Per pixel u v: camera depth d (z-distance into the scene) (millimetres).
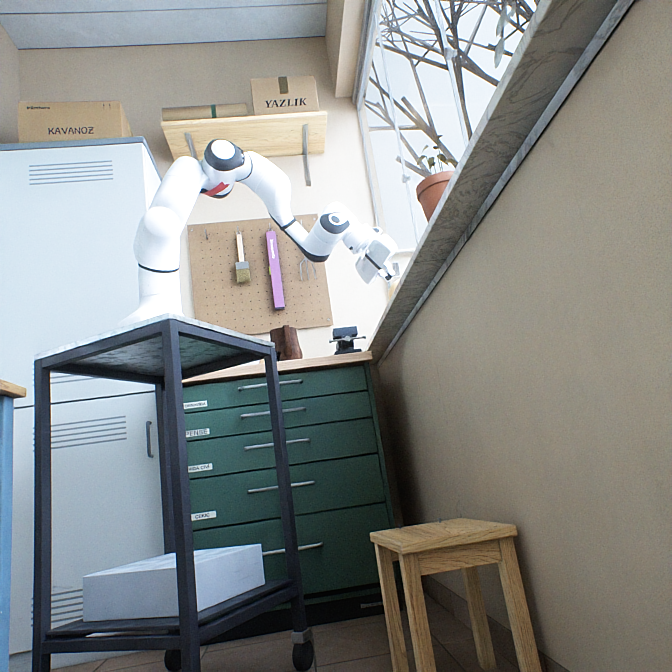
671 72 593
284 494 1518
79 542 1895
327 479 1928
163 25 2791
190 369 1735
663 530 689
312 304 2592
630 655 798
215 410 1961
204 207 2696
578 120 764
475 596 1288
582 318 807
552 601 1023
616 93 681
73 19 2700
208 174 1714
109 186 2233
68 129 2338
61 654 1836
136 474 1963
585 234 776
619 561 792
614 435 764
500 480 1203
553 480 958
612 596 822
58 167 2237
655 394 671
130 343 1307
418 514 2070
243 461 1922
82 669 1764
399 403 2174
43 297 2099
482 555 1093
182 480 1165
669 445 658
